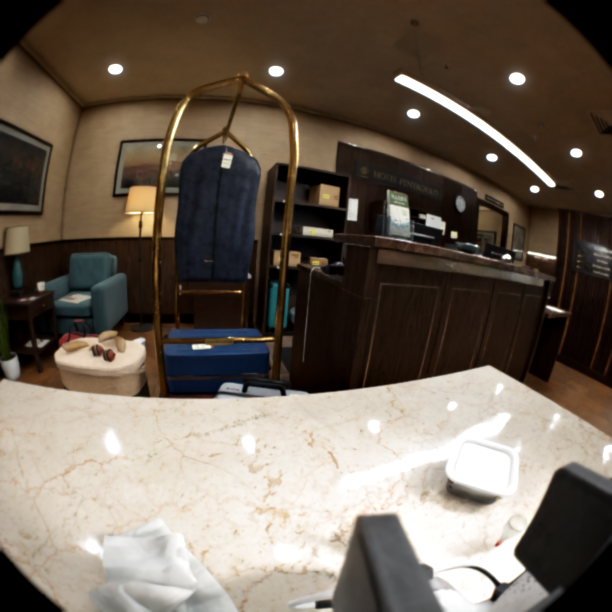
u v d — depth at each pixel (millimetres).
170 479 298
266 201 2937
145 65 1568
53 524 140
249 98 2606
